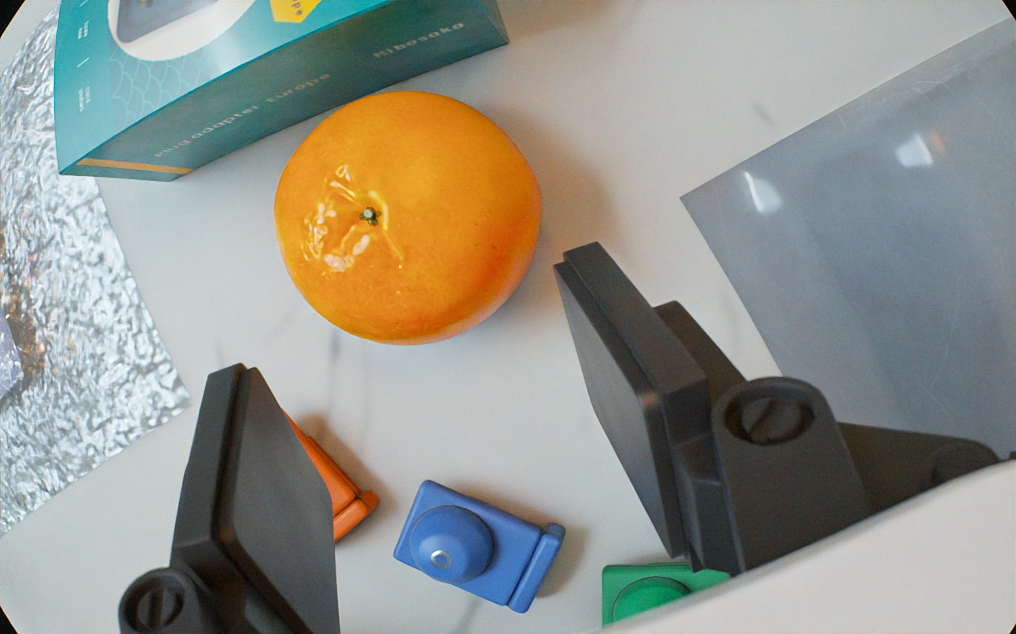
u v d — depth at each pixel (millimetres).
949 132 136
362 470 220
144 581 72
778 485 62
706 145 190
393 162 155
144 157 186
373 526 222
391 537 221
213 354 225
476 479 213
